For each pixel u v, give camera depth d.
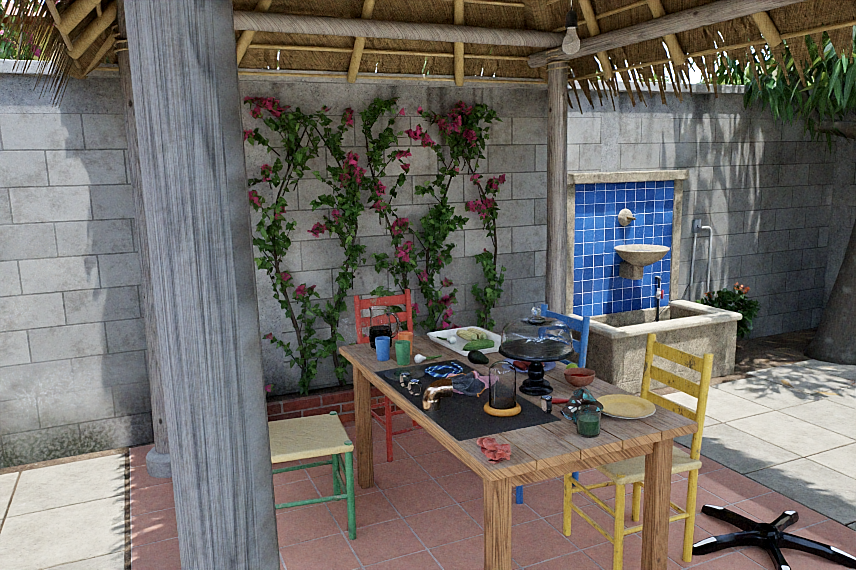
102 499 3.466
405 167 4.454
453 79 4.583
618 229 5.352
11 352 3.794
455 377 2.873
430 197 4.696
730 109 5.700
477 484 3.536
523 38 4.245
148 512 3.327
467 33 4.082
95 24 3.053
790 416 4.361
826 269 6.519
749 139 5.844
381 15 4.036
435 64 4.454
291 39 3.981
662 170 5.469
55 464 3.904
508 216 4.978
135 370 4.080
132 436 4.134
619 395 2.584
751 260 6.089
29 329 3.813
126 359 4.049
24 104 3.633
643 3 3.635
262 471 0.953
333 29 3.758
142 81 0.826
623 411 2.464
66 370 3.925
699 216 5.748
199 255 0.856
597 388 2.752
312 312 4.479
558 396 2.669
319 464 3.336
